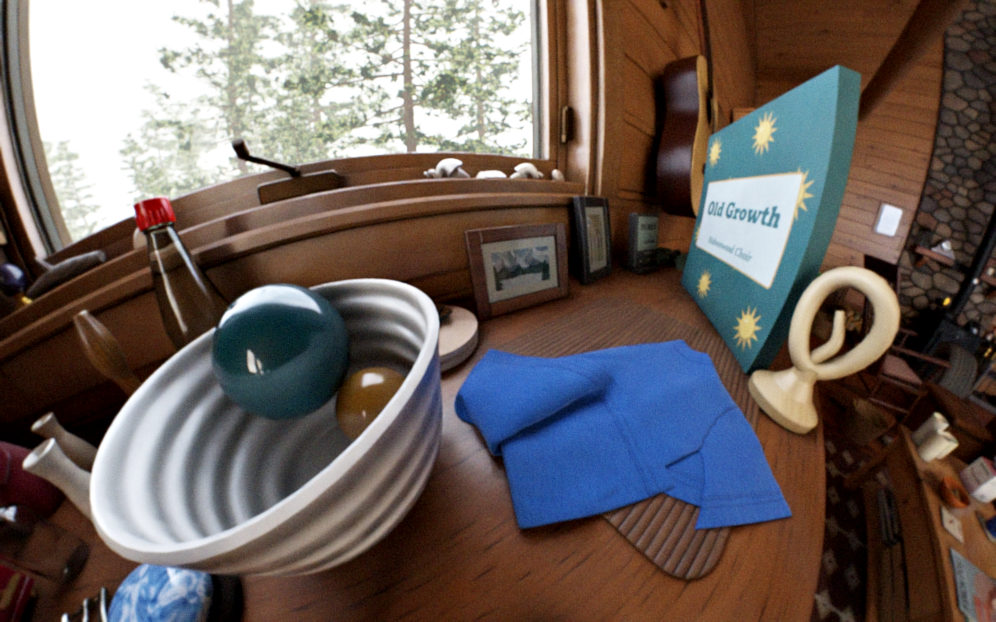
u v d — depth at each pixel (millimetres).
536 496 113
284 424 123
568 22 308
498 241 302
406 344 153
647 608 57
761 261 182
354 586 67
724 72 764
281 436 117
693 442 133
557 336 276
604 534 97
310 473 115
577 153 451
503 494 124
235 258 168
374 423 50
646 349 229
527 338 274
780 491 83
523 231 315
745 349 196
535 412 153
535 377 179
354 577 71
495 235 297
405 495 68
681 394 168
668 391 174
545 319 320
